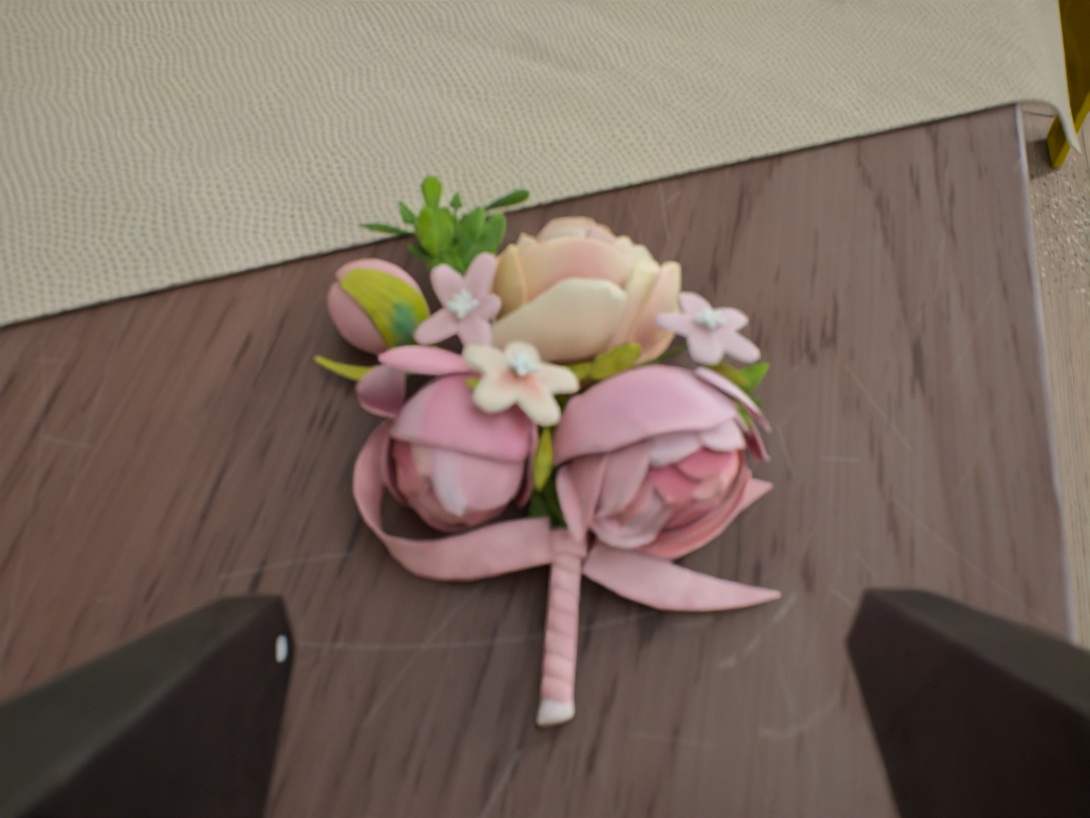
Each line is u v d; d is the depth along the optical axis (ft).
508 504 0.495
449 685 0.441
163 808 0.222
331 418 0.515
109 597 0.450
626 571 0.464
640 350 0.459
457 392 0.446
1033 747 0.223
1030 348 0.586
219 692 0.264
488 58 0.688
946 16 0.765
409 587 0.465
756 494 0.499
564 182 0.625
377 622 0.454
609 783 0.423
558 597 0.443
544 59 0.693
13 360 0.517
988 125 0.702
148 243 0.565
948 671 0.267
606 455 0.431
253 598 0.328
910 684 0.294
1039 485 0.530
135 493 0.480
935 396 0.559
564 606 0.441
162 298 0.549
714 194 0.637
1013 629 0.273
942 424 0.548
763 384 0.553
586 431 0.434
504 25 0.710
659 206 0.626
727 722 0.442
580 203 0.621
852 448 0.533
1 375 0.512
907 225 0.636
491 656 0.450
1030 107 4.718
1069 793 0.208
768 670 0.458
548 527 0.462
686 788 0.425
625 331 0.477
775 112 0.683
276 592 0.458
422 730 0.428
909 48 0.739
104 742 0.192
